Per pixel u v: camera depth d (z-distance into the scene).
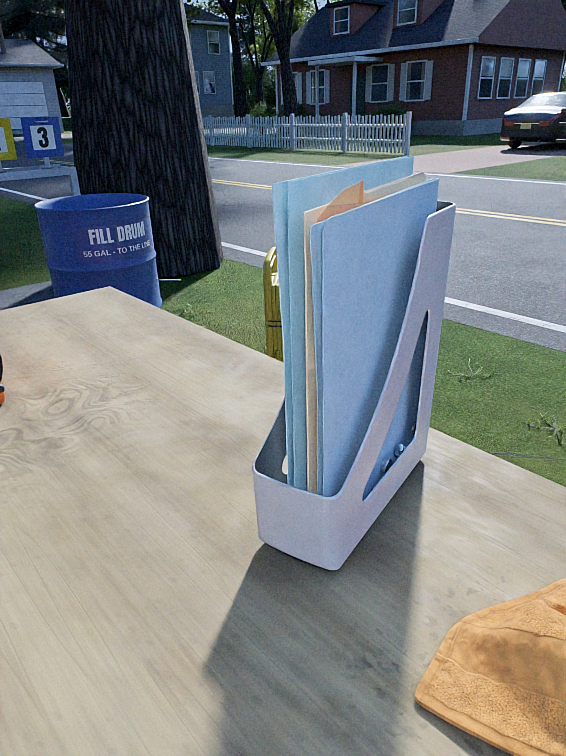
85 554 0.539
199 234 4.885
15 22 37.103
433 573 0.505
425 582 0.496
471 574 0.503
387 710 0.392
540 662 0.385
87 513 0.594
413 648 0.436
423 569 0.510
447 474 0.639
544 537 0.543
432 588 0.489
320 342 0.419
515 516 0.571
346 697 0.401
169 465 0.670
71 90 4.464
